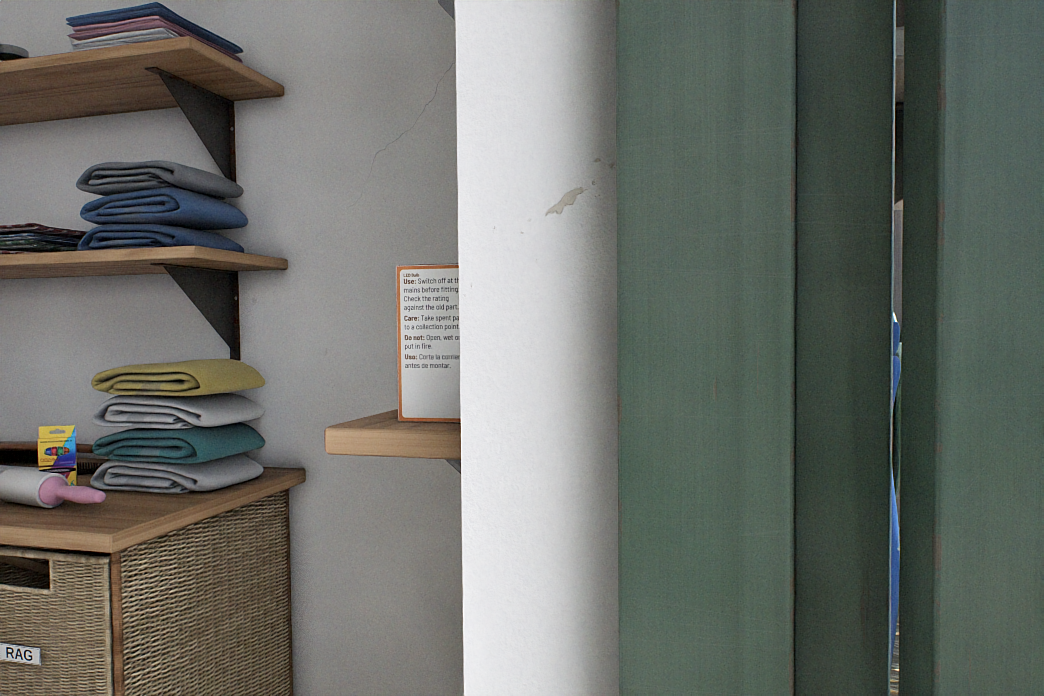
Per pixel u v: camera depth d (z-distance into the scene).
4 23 1.547
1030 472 0.268
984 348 0.268
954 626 0.273
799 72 0.316
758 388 0.310
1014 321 0.267
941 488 0.271
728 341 0.313
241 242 1.414
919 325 0.285
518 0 0.377
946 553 0.272
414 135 1.311
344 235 1.355
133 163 1.236
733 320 0.312
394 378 1.339
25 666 1.059
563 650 0.384
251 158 1.401
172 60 1.188
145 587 1.060
